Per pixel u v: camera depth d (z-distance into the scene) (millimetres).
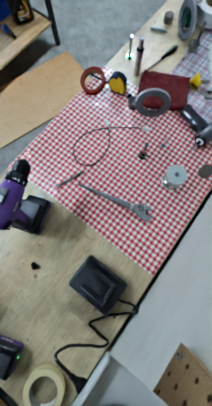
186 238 623
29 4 1689
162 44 843
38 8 2149
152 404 175
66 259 619
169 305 425
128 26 2084
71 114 748
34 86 1864
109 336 566
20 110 1796
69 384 537
